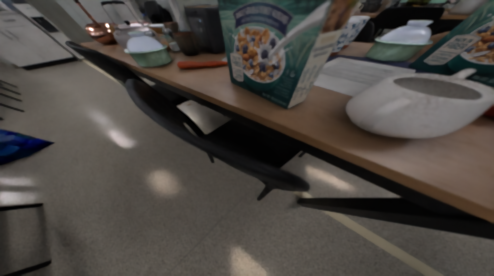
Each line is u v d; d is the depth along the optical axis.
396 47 0.346
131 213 0.726
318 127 0.209
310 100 0.264
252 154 0.480
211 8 0.397
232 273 0.553
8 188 0.855
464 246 0.583
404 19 1.081
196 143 0.127
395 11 1.074
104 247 0.628
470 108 0.123
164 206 0.744
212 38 0.463
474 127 0.197
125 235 0.657
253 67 0.234
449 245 0.587
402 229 0.633
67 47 2.652
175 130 0.138
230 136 0.548
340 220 0.666
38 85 1.993
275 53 0.182
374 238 0.612
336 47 0.404
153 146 1.059
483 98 0.127
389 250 0.582
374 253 0.579
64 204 0.772
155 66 0.434
